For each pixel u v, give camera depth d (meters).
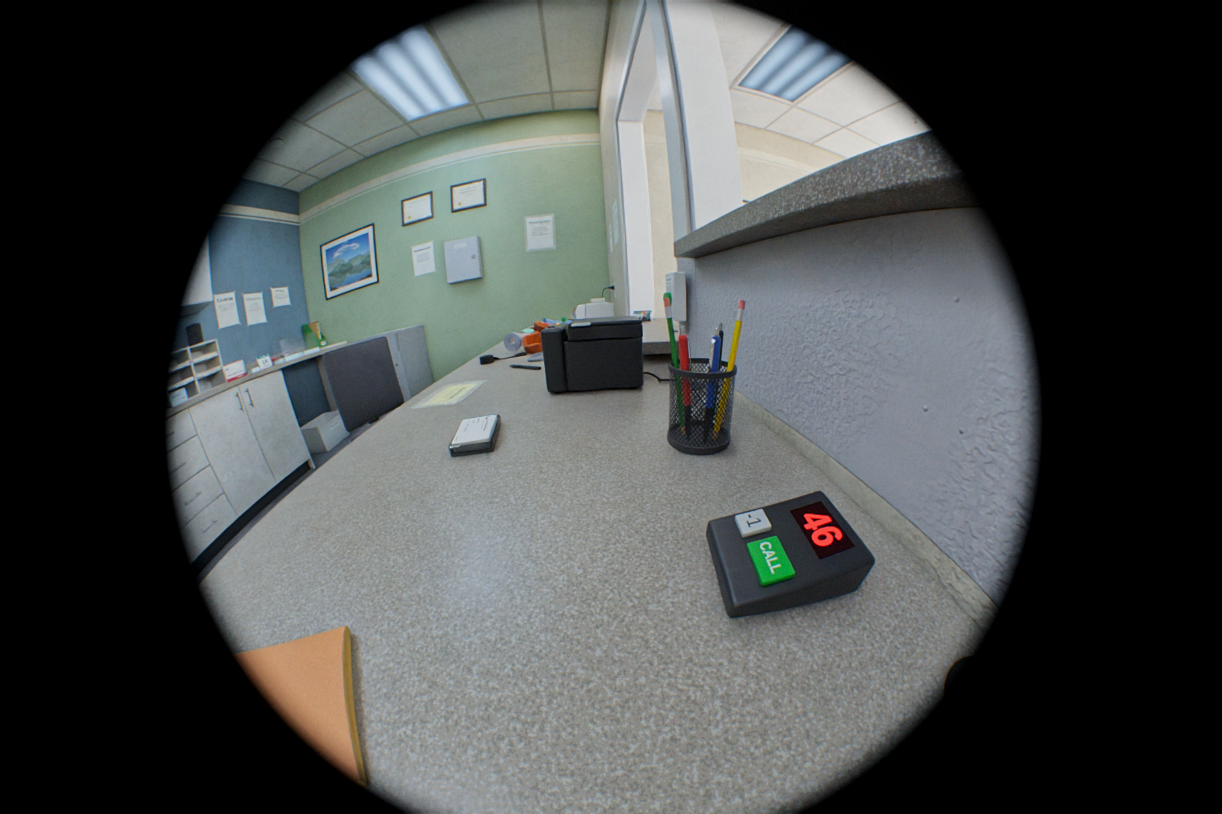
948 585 0.110
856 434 0.228
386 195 1.798
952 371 0.120
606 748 0.088
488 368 0.888
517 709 0.105
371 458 0.367
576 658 0.136
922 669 0.074
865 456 0.216
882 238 0.155
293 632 0.112
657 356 0.876
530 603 0.172
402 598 0.165
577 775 0.075
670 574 0.190
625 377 0.567
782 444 0.343
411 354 2.143
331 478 0.313
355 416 1.230
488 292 2.291
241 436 1.071
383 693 0.098
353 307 2.161
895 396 0.177
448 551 0.213
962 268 0.094
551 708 0.107
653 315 1.530
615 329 0.531
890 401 0.183
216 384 1.035
